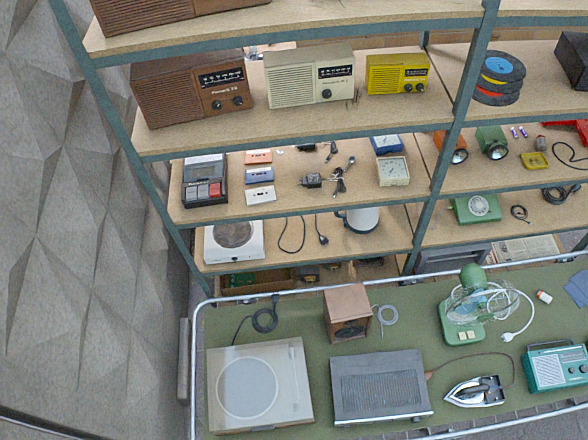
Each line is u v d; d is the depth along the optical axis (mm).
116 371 1193
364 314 1439
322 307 1716
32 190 896
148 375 1442
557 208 1752
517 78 1195
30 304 855
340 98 1167
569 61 1173
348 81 1121
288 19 858
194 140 1120
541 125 1546
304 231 1758
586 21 878
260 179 1458
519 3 868
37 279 894
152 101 1080
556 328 1588
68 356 960
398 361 1487
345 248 1708
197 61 1044
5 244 773
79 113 1186
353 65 1080
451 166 1456
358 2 885
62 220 1026
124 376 1242
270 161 1505
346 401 1419
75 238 1073
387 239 1719
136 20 856
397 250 1702
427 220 1528
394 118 1123
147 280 1595
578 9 854
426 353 1579
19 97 870
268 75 1072
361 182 1438
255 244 1671
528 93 1161
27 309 842
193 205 1399
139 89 1037
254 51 2183
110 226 1331
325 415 1474
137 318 1462
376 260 2037
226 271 1705
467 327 1589
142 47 856
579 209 1742
